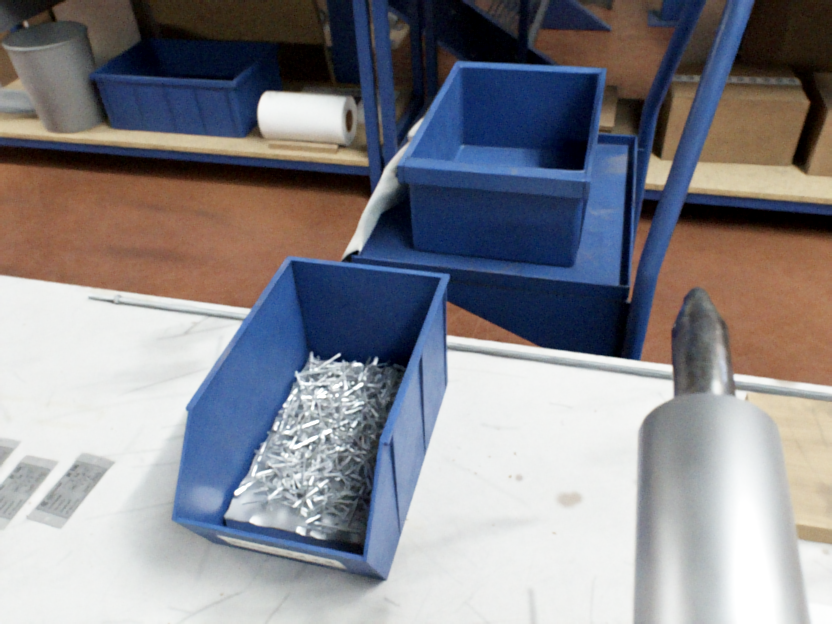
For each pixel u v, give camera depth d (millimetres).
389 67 2232
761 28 2963
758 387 630
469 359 686
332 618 493
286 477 551
